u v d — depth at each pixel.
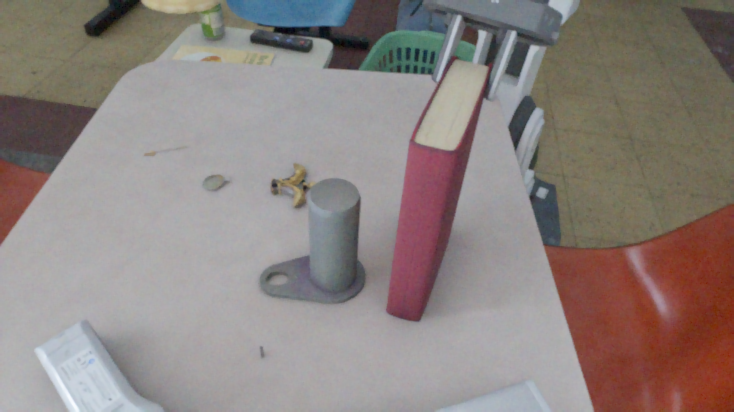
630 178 1.900
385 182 0.682
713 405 0.704
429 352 0.503
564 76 2.429
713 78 2.501
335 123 0.773
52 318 0.505
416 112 0.807
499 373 0.491
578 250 0.990
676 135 2.123
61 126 1.922
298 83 0.849
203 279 0.550
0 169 1.013
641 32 2.839
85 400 0.403
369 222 0.626
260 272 0.561
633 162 1.972
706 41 2.803
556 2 0.856
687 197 1.840
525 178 1.336
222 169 0.681
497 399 0.410
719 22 3.003
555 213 1.491
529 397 0.414
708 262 0.796
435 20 2.265
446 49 0.464
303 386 0.469
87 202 0.622
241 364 0.482
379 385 0.475
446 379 0.483
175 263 0.563
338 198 0.473
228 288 0.543
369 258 0.585
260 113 0.780
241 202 0.638
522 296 0.559
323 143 0.735
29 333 0.491
